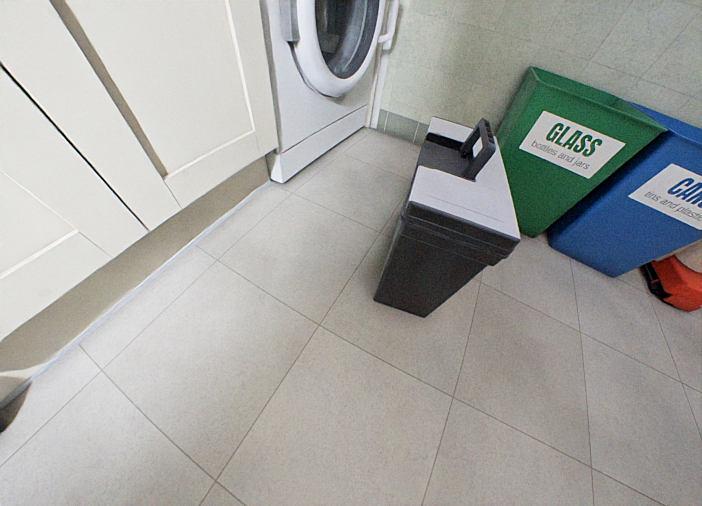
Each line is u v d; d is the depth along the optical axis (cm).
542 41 56.7
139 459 29.0
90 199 26.7
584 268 65.4
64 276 27.3
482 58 66.5
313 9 40.0
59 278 26.8
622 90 54.9
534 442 36.3
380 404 38.4
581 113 42.4
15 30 15.9
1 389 28.5
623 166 48.0
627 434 37.9
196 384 36.3
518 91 65.3
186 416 33.3
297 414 36.0
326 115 70.9
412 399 39.4
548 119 46.2
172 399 34.4
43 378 32.6
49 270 25.5
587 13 48.6
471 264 31.4
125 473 27.7
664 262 61.9
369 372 41.6
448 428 36.9
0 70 16.1
